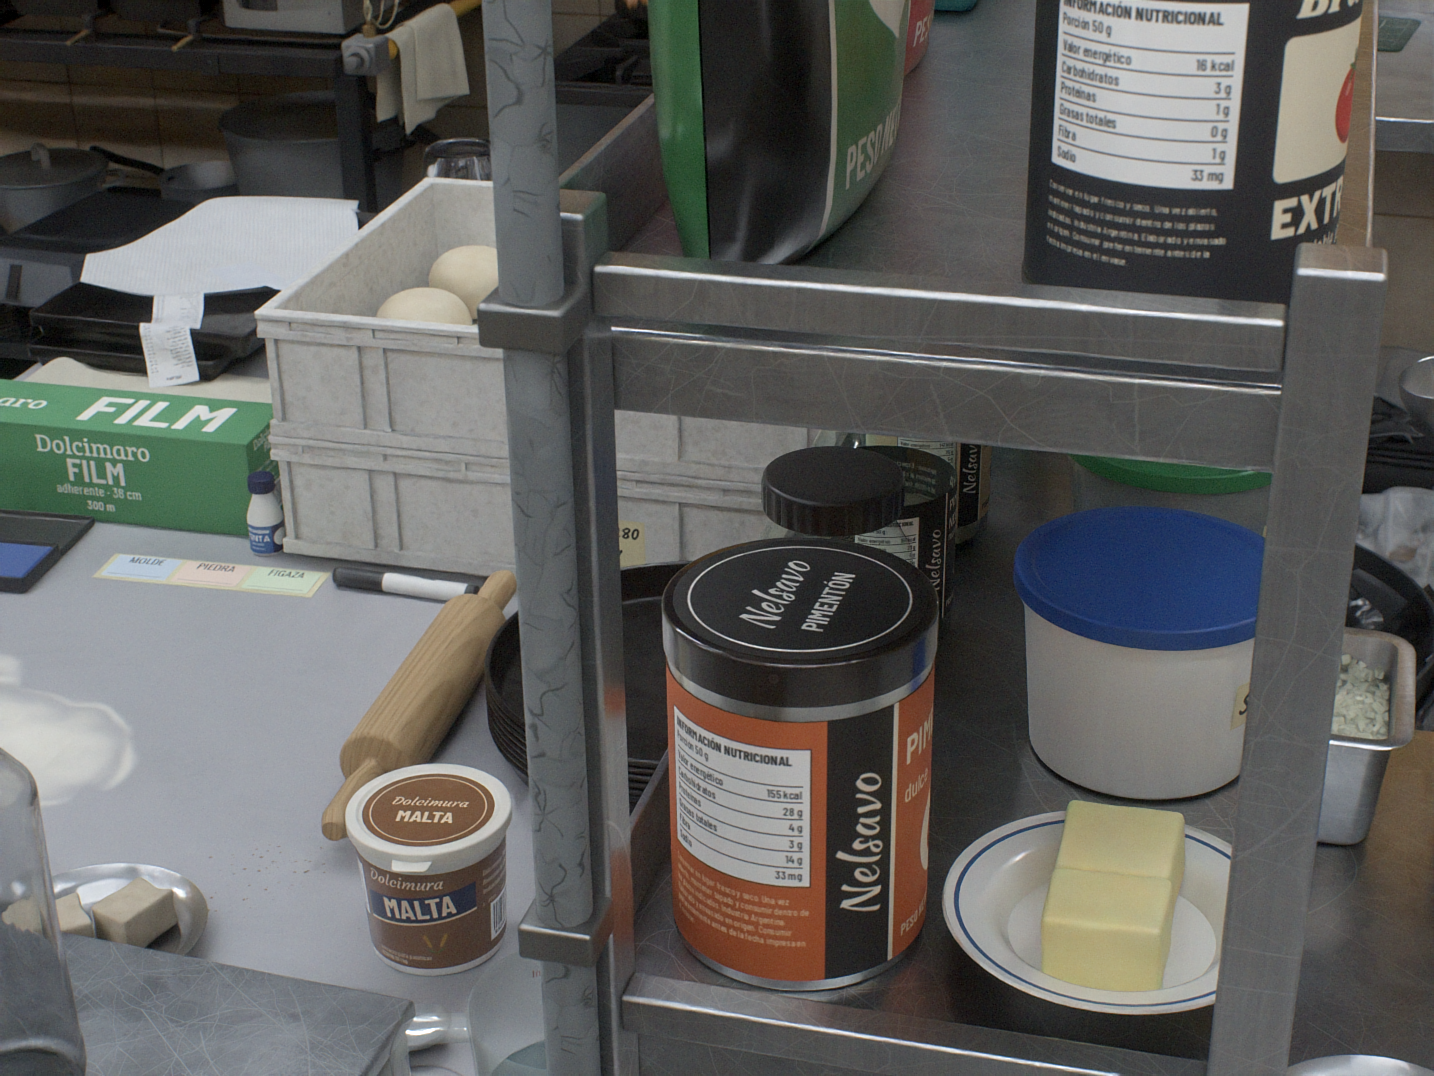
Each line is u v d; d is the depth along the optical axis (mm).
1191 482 1023
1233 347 621
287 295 1956
